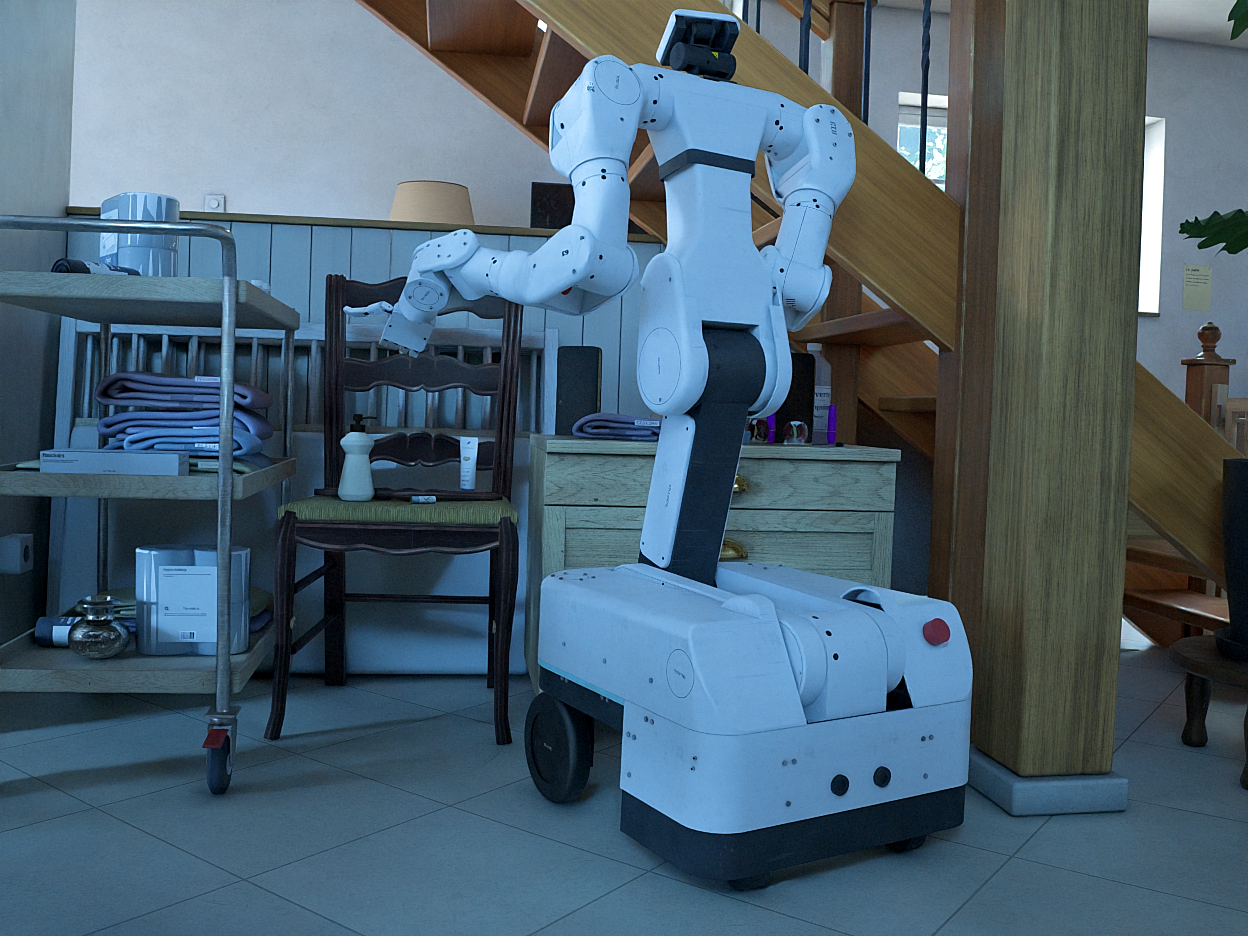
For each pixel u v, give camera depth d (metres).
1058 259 1.834
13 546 2.400
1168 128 5.767
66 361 2.711
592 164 1.696
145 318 2.267
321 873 1.546
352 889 1.499
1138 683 2.852
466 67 2.923
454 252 1.854
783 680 1.526
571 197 4.988
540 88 2.603
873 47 5.504
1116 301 1.853
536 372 3.019
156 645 2.082
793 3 3.048
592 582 1.826
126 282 1.821
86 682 1.843
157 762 1.986
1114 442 1.865
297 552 2.666
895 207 2.234
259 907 1.431
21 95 2.475
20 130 2.480
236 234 2.884
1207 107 5.796
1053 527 1.856
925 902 1.515
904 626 1.676
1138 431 2.339
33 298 1.845
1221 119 5.811
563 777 1.814
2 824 1.658
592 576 1.871
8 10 2.373
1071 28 1.817
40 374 2.671
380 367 2.548
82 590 2.577
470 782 1.955
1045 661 1.866
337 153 5.147
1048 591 1.861
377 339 2.835
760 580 1.862
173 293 1.833
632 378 3.059
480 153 5.244
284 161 5.113
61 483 1.821
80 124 4.968
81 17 4.944
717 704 1.458
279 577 2.123
